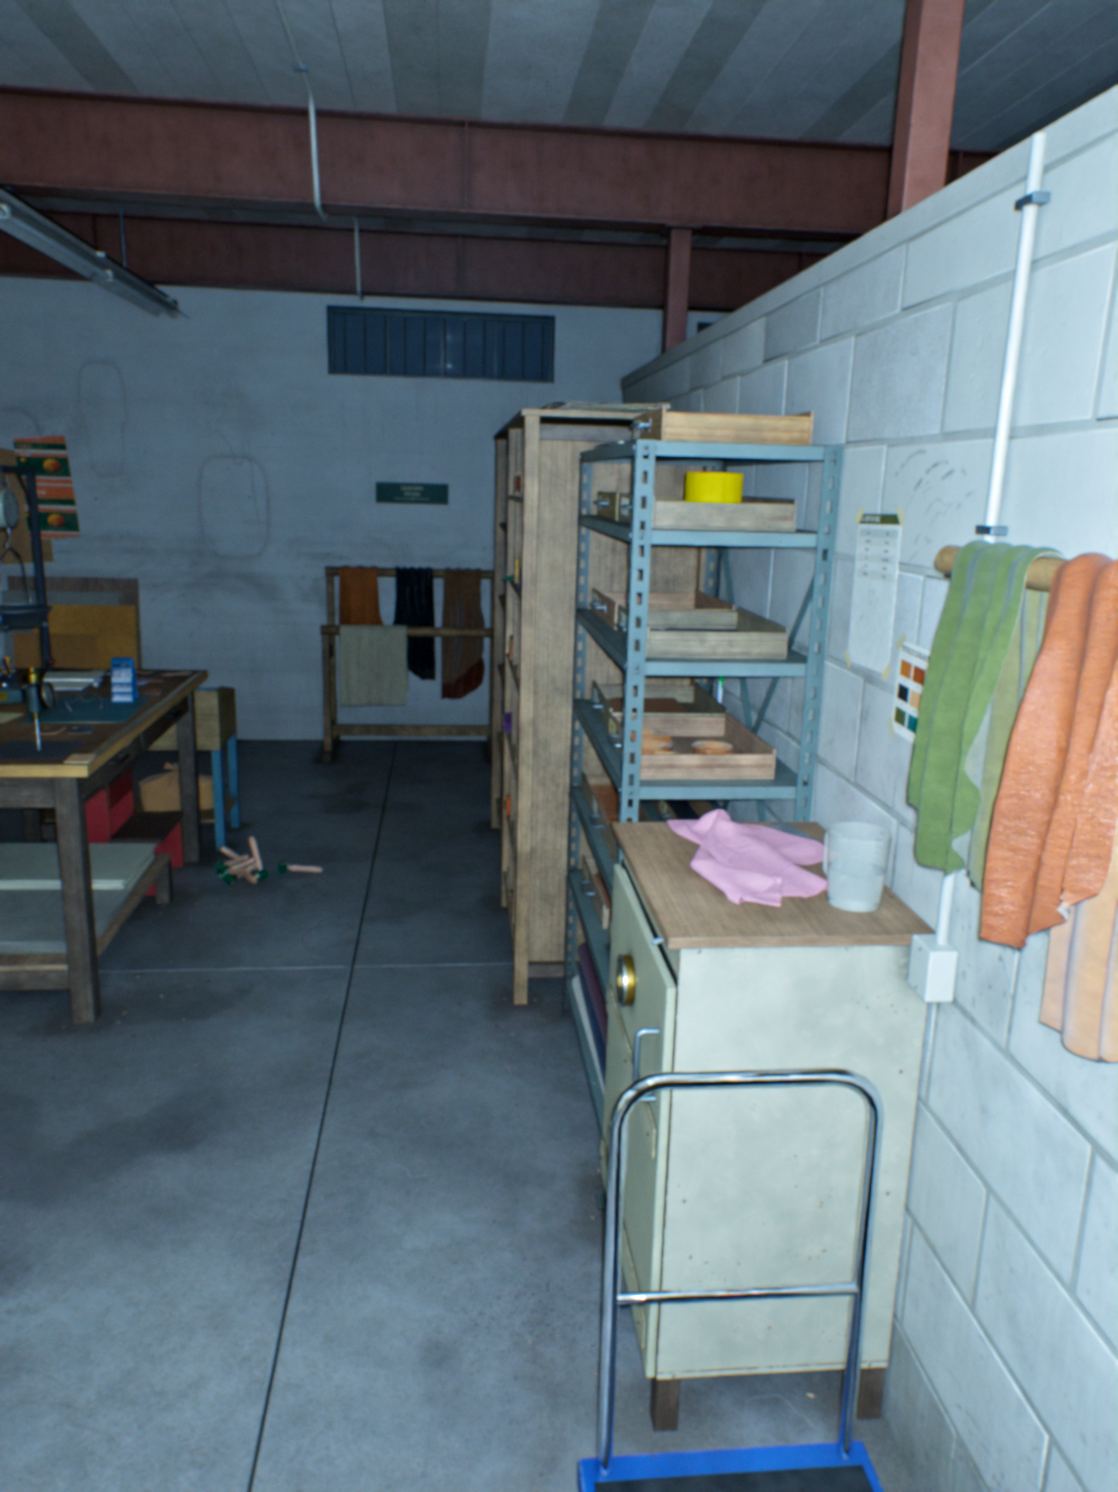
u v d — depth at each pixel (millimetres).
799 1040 1854
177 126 3968
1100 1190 1386
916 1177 1922
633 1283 2075
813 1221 1943
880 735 2081
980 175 1680
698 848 2216
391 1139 2884
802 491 2546
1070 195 1462
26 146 3935
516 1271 2418
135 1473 1915
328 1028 3452
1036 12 3022
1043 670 1192
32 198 5424
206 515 6823
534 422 3206
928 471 1881
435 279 5936
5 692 3293
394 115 3968
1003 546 1359
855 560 2203
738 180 4203
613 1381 1711
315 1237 2508
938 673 1459
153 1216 2565
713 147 4167
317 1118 2969
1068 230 1466
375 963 3922
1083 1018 1272
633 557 2280
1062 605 1181
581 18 3126
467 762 6758
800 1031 1850
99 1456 1946
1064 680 1178
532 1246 2497
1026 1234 1563
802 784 2439
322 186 4061
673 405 3997
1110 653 1108
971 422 1730
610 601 2897
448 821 5577
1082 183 1435
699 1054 1841
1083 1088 1421
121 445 6677
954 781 1419
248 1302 2308
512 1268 2426
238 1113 2982
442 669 6984
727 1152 1892
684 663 2349
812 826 2384
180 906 4389
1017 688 1423
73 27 3310
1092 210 1412
